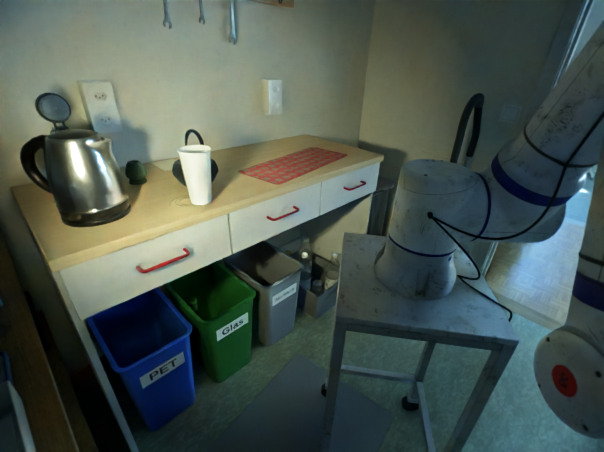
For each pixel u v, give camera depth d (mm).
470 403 746
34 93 935
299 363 1491
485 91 1610
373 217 2081
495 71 1553
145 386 1055
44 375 542
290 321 1603
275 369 1457
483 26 1528
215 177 1051
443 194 606
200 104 1315
